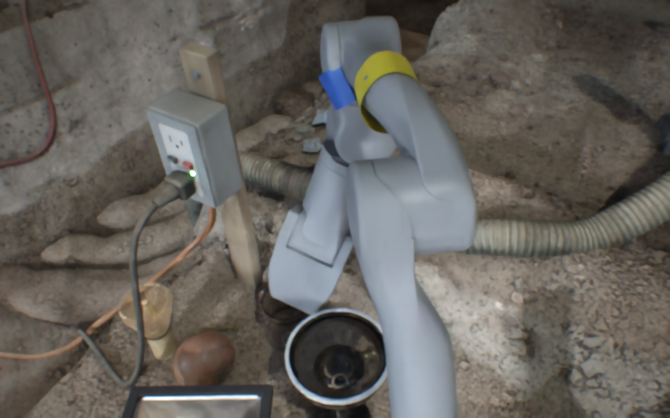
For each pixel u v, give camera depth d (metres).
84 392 0.729
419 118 0.350
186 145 0.613
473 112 0.981
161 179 1.684
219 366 0.685
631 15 1.272
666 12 1.273
